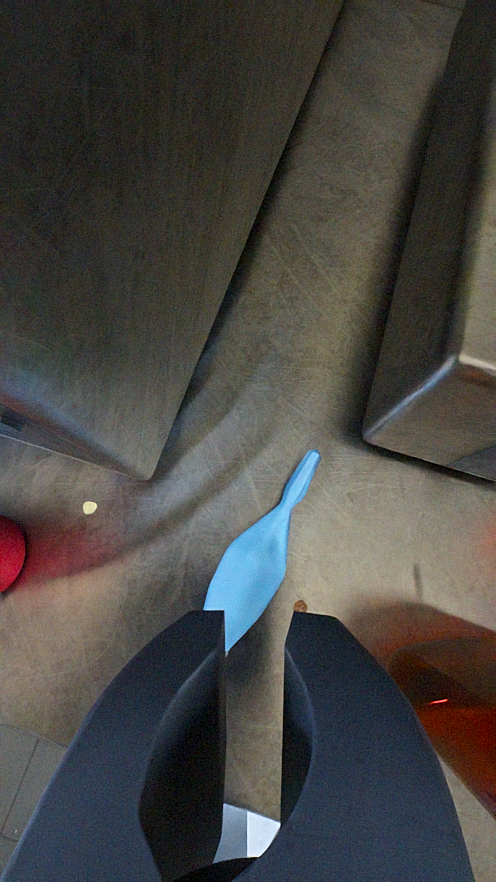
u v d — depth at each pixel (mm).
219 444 247
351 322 278
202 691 93
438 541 234
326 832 55
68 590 218
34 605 215
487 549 234
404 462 248
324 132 334
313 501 238
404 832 55
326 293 284
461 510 240
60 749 930
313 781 62
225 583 193
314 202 310
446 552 232
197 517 233
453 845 53
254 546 195
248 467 243
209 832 104
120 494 235
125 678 86
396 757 66
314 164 322
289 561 227
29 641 209
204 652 97
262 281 285
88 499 233
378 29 383
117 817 56
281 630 216
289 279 287
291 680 94
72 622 213
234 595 188
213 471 241
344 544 231
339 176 320
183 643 102
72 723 199
